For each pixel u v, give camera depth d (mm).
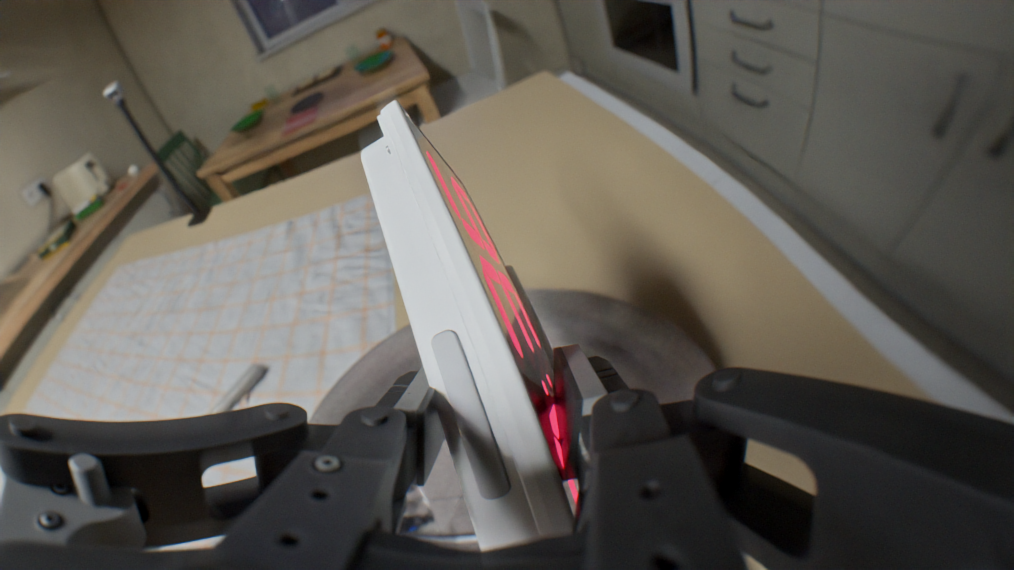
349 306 363
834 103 225
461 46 1953
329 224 542
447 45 1956
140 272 649
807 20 287
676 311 157
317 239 518
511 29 1899
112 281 656
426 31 1935
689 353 93
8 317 460
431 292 73
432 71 2014
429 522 101
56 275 660
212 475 180
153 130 2090
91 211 1006
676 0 806
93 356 402
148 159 1937
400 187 99
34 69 1323
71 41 1638
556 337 190
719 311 123
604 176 338
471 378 53
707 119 837
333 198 613
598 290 227
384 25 1937
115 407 282
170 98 2163
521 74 1988
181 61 2069
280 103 1848
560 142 438
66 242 795
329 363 295
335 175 691
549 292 201
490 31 1305
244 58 2043
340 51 2001
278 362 318
